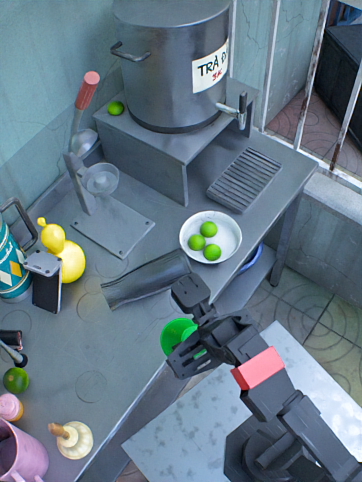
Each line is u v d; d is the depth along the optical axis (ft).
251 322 2.437
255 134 4.344
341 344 6.077
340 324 6.198
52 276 3.181
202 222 3.858
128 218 3.826
